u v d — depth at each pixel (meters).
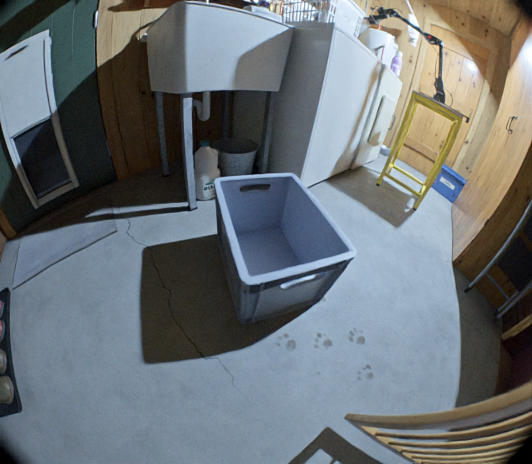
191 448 0.245
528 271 0.299
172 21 0.332
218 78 0.555
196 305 0.566
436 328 0.526
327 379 0.428
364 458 0.216
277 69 0.666
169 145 1.146
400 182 1.187
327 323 0.565
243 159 0.932
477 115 0.992
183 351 0.453
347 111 0.905
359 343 0.512
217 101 1.167
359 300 0.633
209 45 0.440
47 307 0.395
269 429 0.316
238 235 0.801
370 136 1.275
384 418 0.196
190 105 0.577
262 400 0.379
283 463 0.235
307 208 0.628
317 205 0.576
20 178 0.464
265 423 0.329
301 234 0.692
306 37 0.572
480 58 0.565
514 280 0.380
